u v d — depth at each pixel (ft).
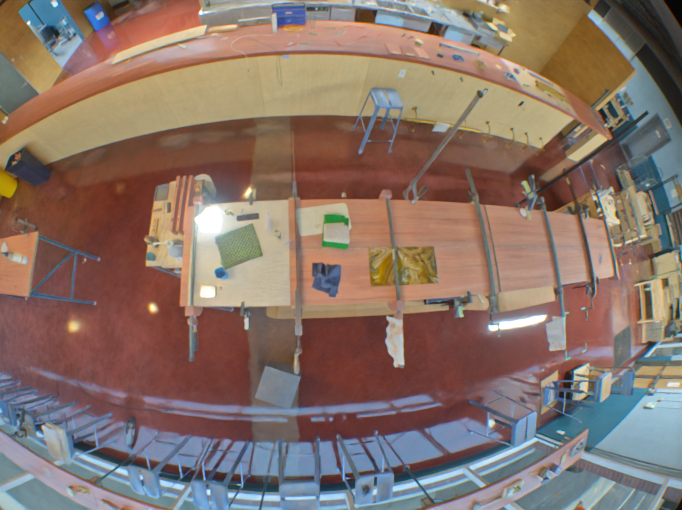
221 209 5.455
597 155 10.004
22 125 6.886
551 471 3.461
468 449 6.994
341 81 8.208
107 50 12.869
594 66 5.243
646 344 6.580
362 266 5.113
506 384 7.469
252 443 7.459
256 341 8.226
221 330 8.325
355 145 9.727
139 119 9.238
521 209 5.240
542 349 7.637
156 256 6.539
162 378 7.982
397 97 7.354
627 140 9.473
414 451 7.167
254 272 5.140
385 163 9.522
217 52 6.698
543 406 7.015
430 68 7.022
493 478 6.505
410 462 7.072
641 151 7.946
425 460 7.046
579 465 3.554
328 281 4.927
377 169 9.465
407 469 6.847
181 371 8.037
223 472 7.196
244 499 6.552
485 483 4.970
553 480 5.843
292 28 6.868
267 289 5.061
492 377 7.586
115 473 6.642
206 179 9.013
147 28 13.129
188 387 7.914
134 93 7.740
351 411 7.632
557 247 5.062
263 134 9.947
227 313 8.443
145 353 8.179
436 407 7.500
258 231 5.321
